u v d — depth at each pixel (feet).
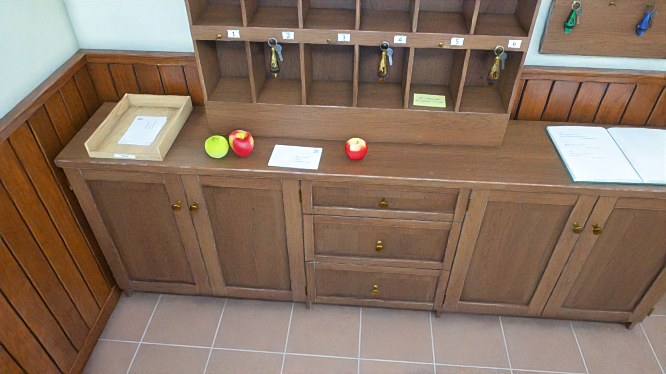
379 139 5.344
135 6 5.339
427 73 5.412
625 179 4.801
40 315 5.171
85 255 5.978
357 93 5.328
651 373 6.021
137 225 5.779
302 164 5.039
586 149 5.181
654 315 6.687
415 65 5.359
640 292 5.908
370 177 4.912
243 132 5.117
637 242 5.331
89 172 5.255
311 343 6.337
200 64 4.912
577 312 6.228
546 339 6.394
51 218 5.297
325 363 6.118
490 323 6.584
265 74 5.539
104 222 5.812
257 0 4.955
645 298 5.939
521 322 6.597
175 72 5.786
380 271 5.983
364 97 5.260
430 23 4.693
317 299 6.468
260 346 6.299
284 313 6.696
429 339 6.390
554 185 4.807
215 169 5.000
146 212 5.617
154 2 5.293
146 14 5.391
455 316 6.669
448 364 6.114
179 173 5.078
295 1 4.991
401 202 5.206
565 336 6.430
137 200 5.497
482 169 4.998
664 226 5.144
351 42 4.624
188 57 5.560
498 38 4.486
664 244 5.320
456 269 5.847
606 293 5.947
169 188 5.320
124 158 5.103
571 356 6.203
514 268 5.770
